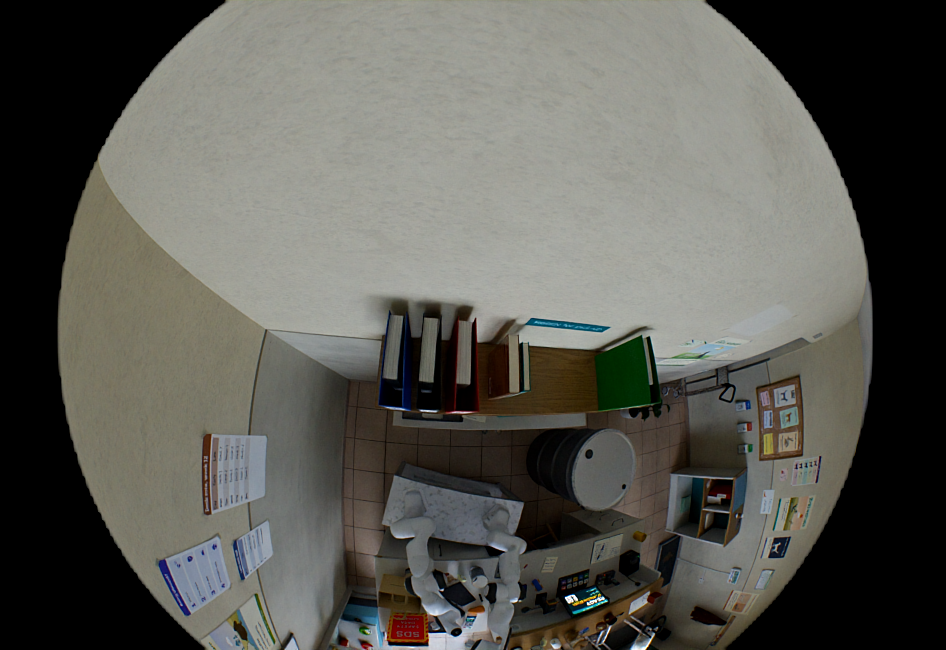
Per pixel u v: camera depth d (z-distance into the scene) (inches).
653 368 28.09
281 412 40.13
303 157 9.15
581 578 47.08
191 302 17.85
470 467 84.02
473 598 43.40
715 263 14.50
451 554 51.71
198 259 15.24
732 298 19.09
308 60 4.58
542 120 7.95
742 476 54.31
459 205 13.30
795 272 10.95
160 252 11.92
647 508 84.86
